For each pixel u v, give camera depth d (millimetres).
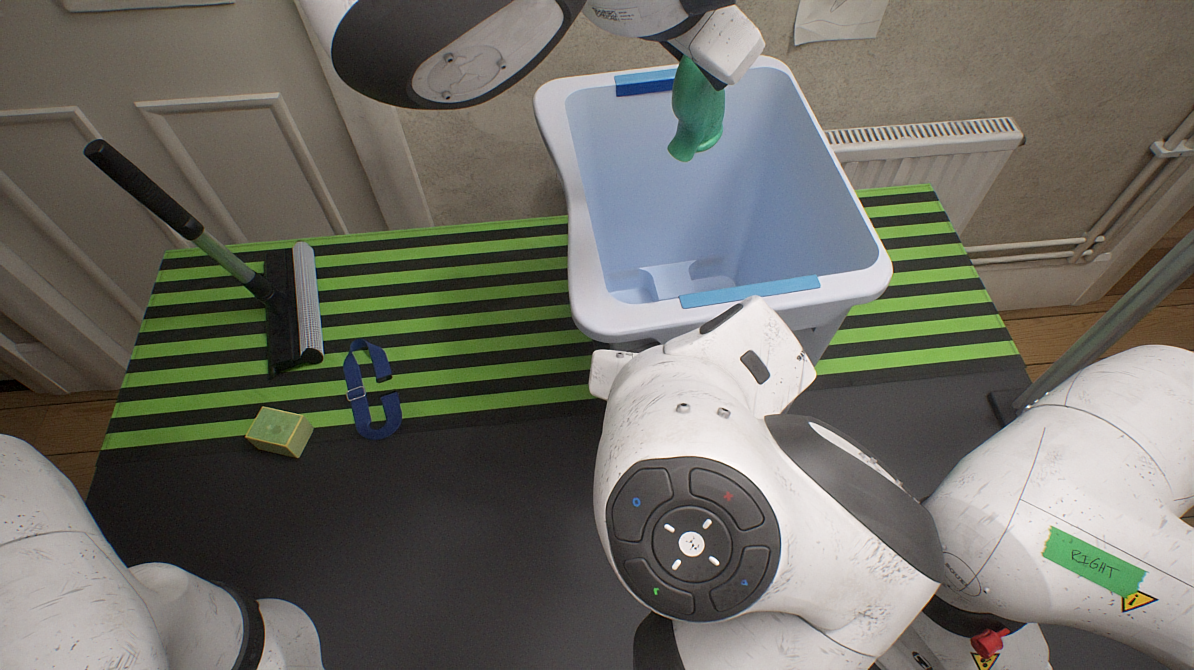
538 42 287
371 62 264
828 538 287
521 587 757
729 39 393
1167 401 446
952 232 1043
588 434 859
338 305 970
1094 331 718
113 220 1360
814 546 281
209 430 863
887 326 947
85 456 1665
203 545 784
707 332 403
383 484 824
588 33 1094
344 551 779
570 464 837
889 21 1131
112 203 1323
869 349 927
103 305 1570
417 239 1039
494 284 990
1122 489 412
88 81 1107
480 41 267
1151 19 1180
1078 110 1337
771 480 272
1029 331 1859
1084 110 1339
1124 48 1225
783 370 405
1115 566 395
